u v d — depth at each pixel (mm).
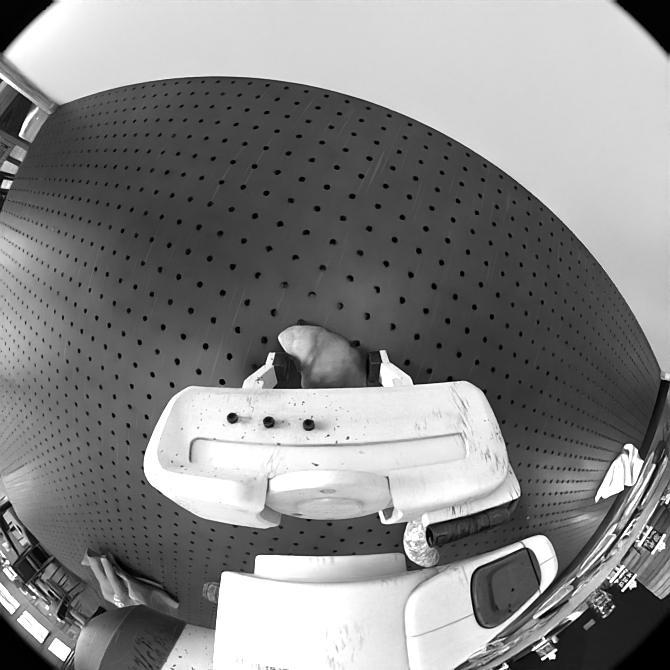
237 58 142
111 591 147
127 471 198
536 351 222
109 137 162
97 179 167
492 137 167
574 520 274
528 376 223
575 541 293
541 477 240
